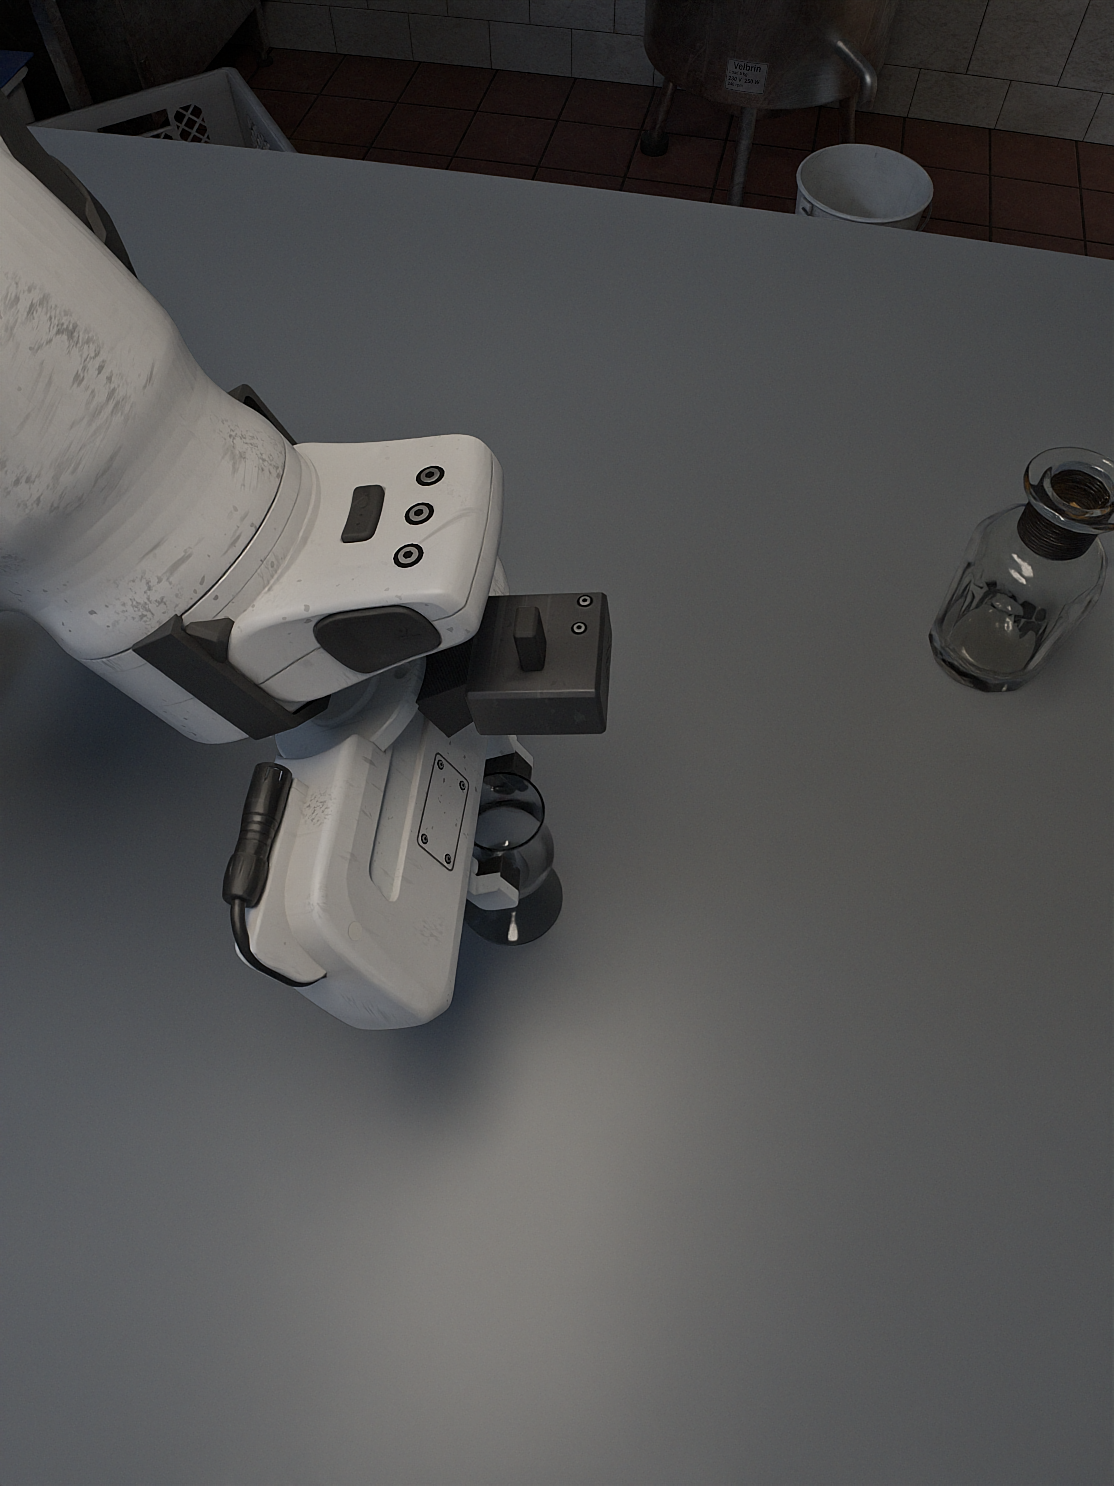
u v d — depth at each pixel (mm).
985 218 2144
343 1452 376
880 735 531
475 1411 383
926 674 550
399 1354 393
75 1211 419
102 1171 427
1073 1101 437
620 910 484
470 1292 403
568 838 504
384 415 655
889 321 698
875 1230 413
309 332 698
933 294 712
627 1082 444
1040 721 534
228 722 290
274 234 756
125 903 489
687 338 690
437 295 716
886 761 523
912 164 1850
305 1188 424
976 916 480
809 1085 443
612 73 2419
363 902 305
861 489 618
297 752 342
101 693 550
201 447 253
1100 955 470
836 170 1913
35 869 498
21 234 212
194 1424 381
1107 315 700
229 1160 429
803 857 497
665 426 647
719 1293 402
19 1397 385
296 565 271
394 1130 435
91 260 229
